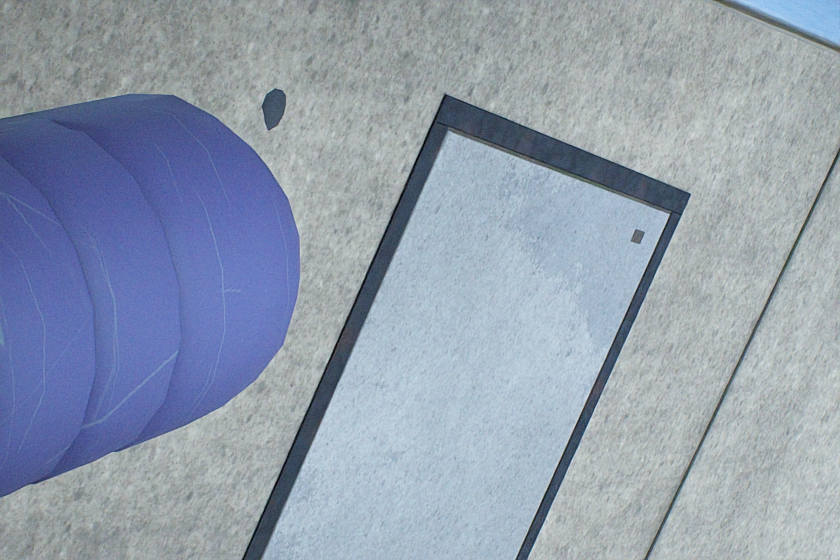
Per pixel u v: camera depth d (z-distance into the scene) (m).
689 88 2.555
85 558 1.969
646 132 2.513
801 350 3.187
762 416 3.169
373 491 2.335
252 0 1.837
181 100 0.126
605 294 2.591
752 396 3.106
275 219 0.122
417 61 2.074
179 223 0.116
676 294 2.759
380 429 2.294
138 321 0.112
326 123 1.996
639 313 2.694
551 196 2.387
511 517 2.631
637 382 2.772
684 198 2.656
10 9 1.613
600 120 2.412
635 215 2.570
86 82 1.713
